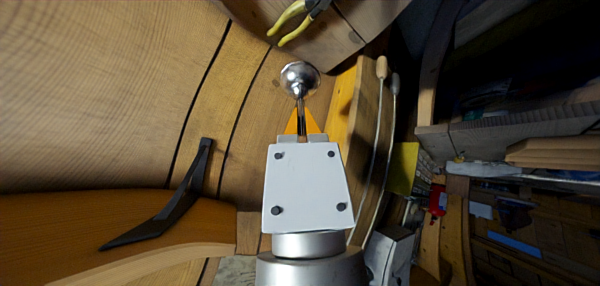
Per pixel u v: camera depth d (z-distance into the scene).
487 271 2.816
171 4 0.223
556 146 0.346
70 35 0.187
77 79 0.187
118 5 0.201
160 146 0.217
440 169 0.862
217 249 0.141
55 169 0.184
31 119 0.178
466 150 0.497
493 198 2.043
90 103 0.189
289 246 0.064
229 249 0.148
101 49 0.193
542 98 0.789
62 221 0.141
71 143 0.186
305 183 0.088
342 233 0.074
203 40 0.241
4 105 0.175
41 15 0.183
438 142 0.494
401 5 0.178
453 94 1.063
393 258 0.493
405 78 0.787
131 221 0.142
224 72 0.271
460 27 0.522
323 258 0.058
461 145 0.465
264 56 0.316
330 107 0.415
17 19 0.179
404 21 0.691
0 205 0.160
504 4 0.486
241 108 0.314
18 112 0.177
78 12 0.190
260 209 0.337
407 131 0.781
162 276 0.233
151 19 0.212
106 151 0.194
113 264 0.107
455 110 1.089
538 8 0.480
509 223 2.759
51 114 0.182
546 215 2.659
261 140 0.332
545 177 0.598
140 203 0.171
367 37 0.226
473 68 0.600
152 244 0.120
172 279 0.240
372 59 0.299
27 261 0.112
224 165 0.293
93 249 0.116
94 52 0.191
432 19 0.676
